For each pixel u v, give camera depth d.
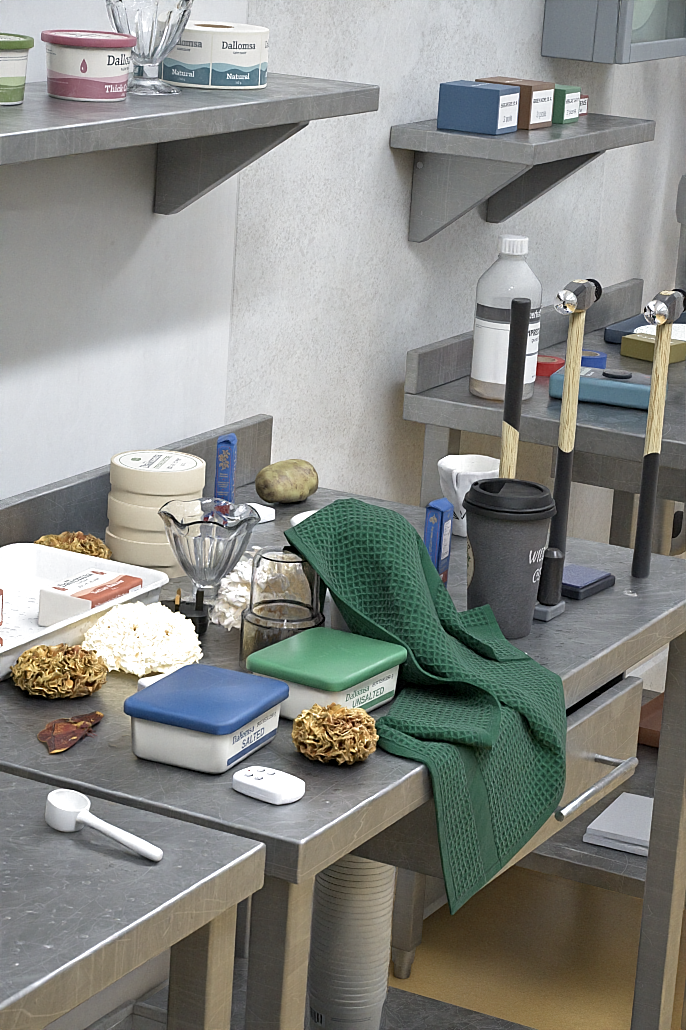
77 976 1.877
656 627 2.844
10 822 2.112
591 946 4.080
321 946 3.072
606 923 4.169
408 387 3.675
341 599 2.530
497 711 2.472
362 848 2.525
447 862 2.411
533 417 3.592
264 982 2.229
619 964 4.022
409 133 3.595
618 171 4.376
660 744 3.087
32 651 2.477
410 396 3.677
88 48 2.665
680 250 4.490
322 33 3.392
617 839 3.784
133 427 3.153
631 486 3.879
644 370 3.940
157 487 2.840
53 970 1.853
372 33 3.514
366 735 2.341
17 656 2.499
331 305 3.550
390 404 3.766
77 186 2.954
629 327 4.229
